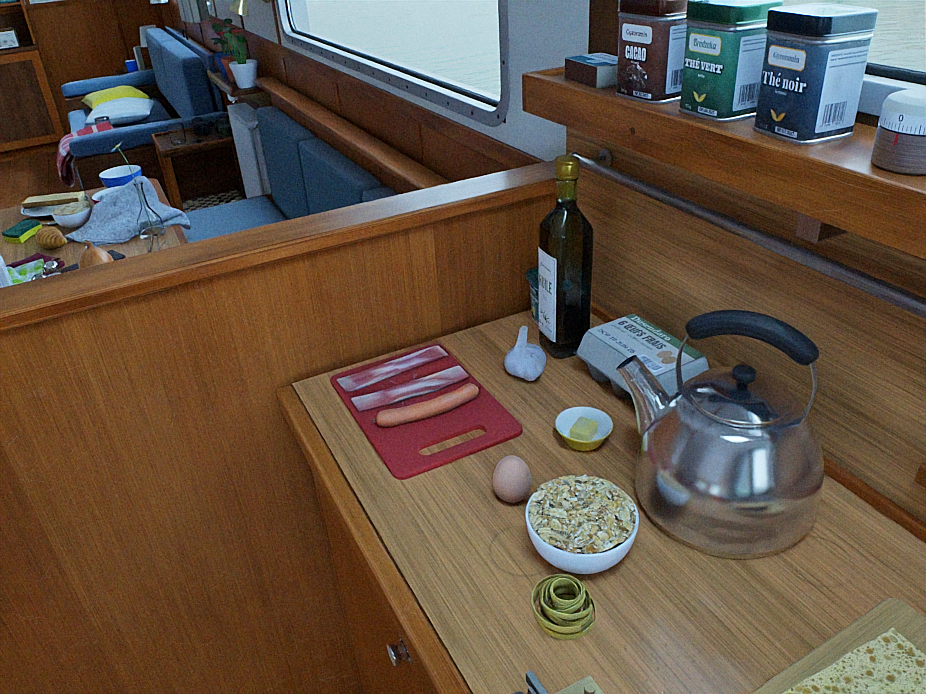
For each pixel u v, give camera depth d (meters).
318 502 1.145
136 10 5.841
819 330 0.775
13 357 0.870
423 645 0.653
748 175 0.712
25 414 0.907
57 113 5.602
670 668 0.618
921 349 0.673
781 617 0.654
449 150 1.661
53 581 1.030
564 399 0.960
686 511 0.707
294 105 2.443
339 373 1.034
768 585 0.685
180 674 1.221
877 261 0.689
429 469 0.854
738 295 0.868
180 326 0.950
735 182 0.730
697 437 0.695
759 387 0.708
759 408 0.686
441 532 0.771
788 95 0.688
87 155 3.644
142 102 4.568
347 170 2.119
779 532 0.692
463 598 0.695
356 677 1.436
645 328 0.964
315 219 1.019
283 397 1.003
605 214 1.062
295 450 1.123
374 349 1.107
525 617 0.672
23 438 0.919
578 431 0.866
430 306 1.119
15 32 5.266
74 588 1.052
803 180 0.656
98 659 1.128
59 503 0.982
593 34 1.091
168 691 1.226
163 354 0.957
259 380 1.040
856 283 0.662
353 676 1.431
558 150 1.266
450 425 0.916
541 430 0.908
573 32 1.132
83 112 4.881
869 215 0.606
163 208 2.095
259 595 1.222
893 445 0.730
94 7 5.698
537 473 0.840
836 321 0.751
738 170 0.722
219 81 3.058
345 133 2.084
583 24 1.105
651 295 1.020
